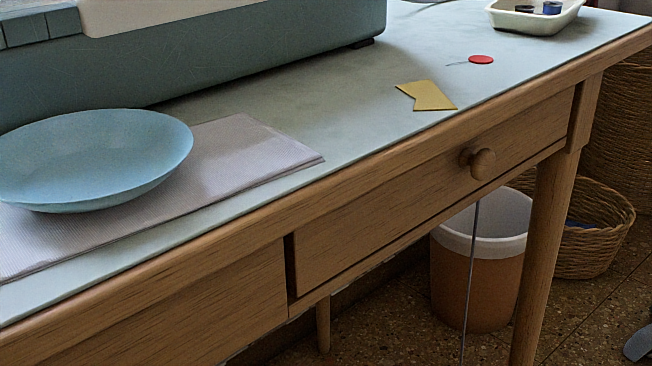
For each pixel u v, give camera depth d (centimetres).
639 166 165.4
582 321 135.6
